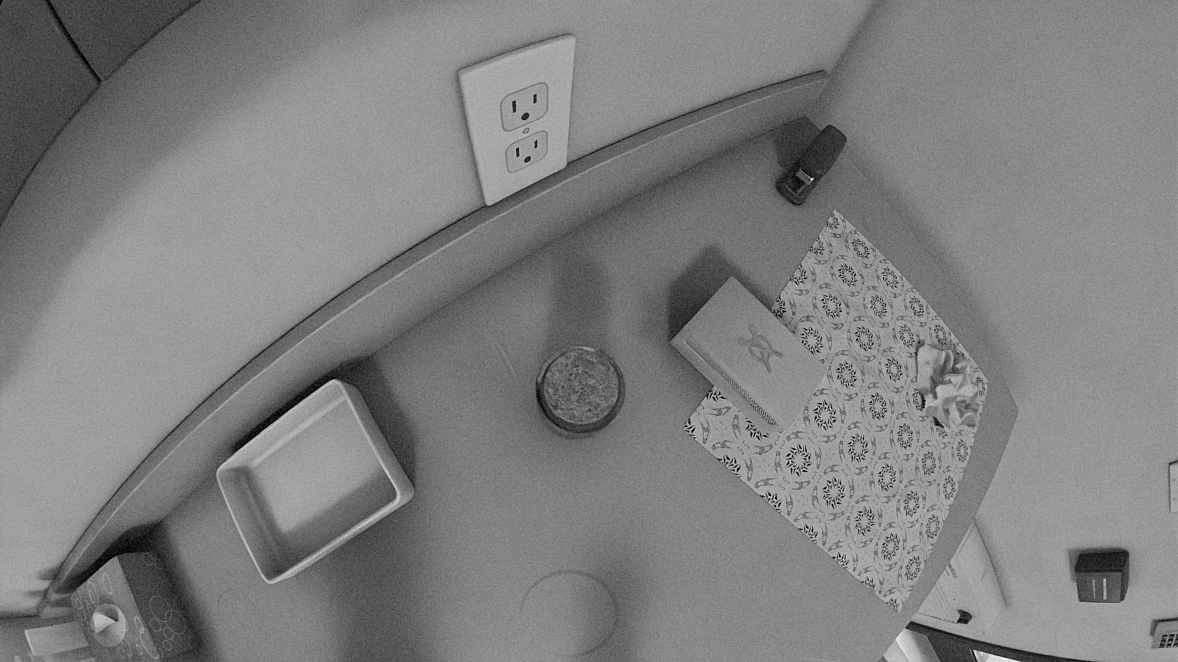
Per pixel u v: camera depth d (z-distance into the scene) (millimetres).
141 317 120
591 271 352
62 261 61
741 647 259
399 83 147
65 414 89
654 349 335
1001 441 347
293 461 267
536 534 279
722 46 261
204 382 192
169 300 131
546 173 275
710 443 314
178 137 85
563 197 302
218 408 202
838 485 312
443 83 163
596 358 240
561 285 344
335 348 261
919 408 346
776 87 363
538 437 302
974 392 336
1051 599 340
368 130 158
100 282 86
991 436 347
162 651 131
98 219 71
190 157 96
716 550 287
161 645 134
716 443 314
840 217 412
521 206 277
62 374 80
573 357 238
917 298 392
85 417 106
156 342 138
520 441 300
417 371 308
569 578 270
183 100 76
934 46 275
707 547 287
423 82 155
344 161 162
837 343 357
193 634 183
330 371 280
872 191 440
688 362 335
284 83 107
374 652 228
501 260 326
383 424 291
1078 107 153
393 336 308
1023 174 265
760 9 236
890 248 411
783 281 372
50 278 57
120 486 162
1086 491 275
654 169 356
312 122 132
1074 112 161
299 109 122
